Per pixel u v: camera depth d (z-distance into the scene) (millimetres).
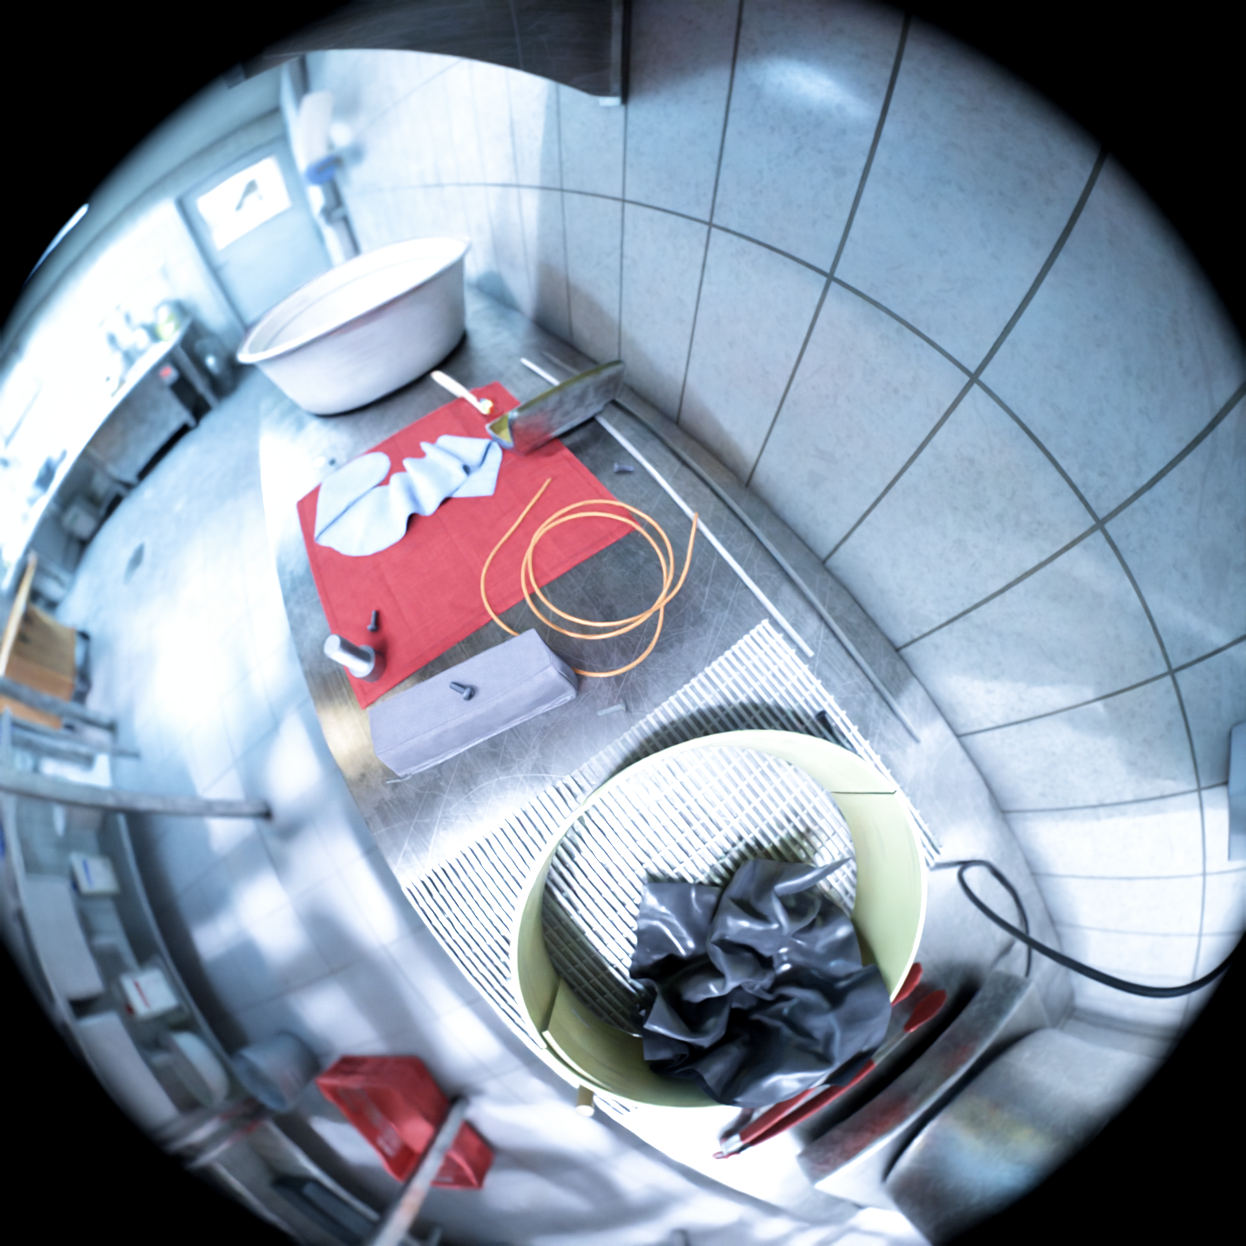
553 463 407
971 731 298
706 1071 156
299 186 1194
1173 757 87
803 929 234
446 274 362
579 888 268
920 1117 108
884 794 221
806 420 290
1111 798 149
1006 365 125
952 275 114
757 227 187
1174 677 86
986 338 125
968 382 155
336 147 497
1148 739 111
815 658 339
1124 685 130
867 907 240
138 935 520
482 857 273
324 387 387
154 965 486
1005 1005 154
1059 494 138
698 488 400
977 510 201
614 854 278
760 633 345
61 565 1165
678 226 232
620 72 102
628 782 301
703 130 134
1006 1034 130
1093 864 168
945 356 157
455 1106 638
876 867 244
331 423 446
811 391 266
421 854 274
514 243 410
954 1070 132
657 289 310
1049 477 139
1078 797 186
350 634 335
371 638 335
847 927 223
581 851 282
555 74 96
